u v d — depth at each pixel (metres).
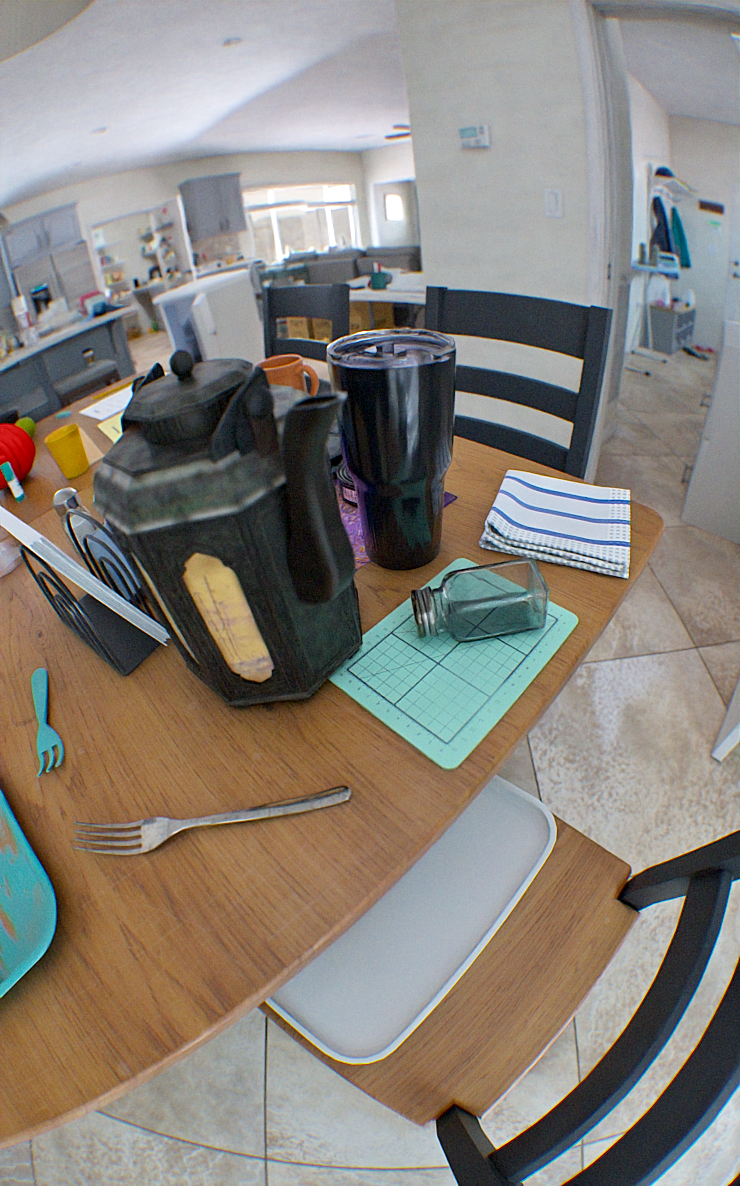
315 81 2.429
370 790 0.295
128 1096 0.483
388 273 2.048
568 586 0.414
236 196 4.921
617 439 2.242
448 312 0.846
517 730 0.316
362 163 6.101
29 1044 0.145
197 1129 0.449
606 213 1.095
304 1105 0.520
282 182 5.482
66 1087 0.128
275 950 0.219
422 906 0.446
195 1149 0.405
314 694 0.352
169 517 0.226
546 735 1.110
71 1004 0.177
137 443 0.253
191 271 4.732
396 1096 0.301
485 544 0.463
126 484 0.223
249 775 0.309
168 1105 0.485
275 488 0.243
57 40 0.677
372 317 2.338
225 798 0.296
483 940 0.398
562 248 1.290
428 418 0.337
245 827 0.280
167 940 0.221
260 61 1.818
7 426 0.696
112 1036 0.166
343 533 0.246
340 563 0.250
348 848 0.266
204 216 4.807
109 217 4.133
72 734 0.339
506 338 0.809
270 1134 0.460
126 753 0.325
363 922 0.437
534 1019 0.354
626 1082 0.178
